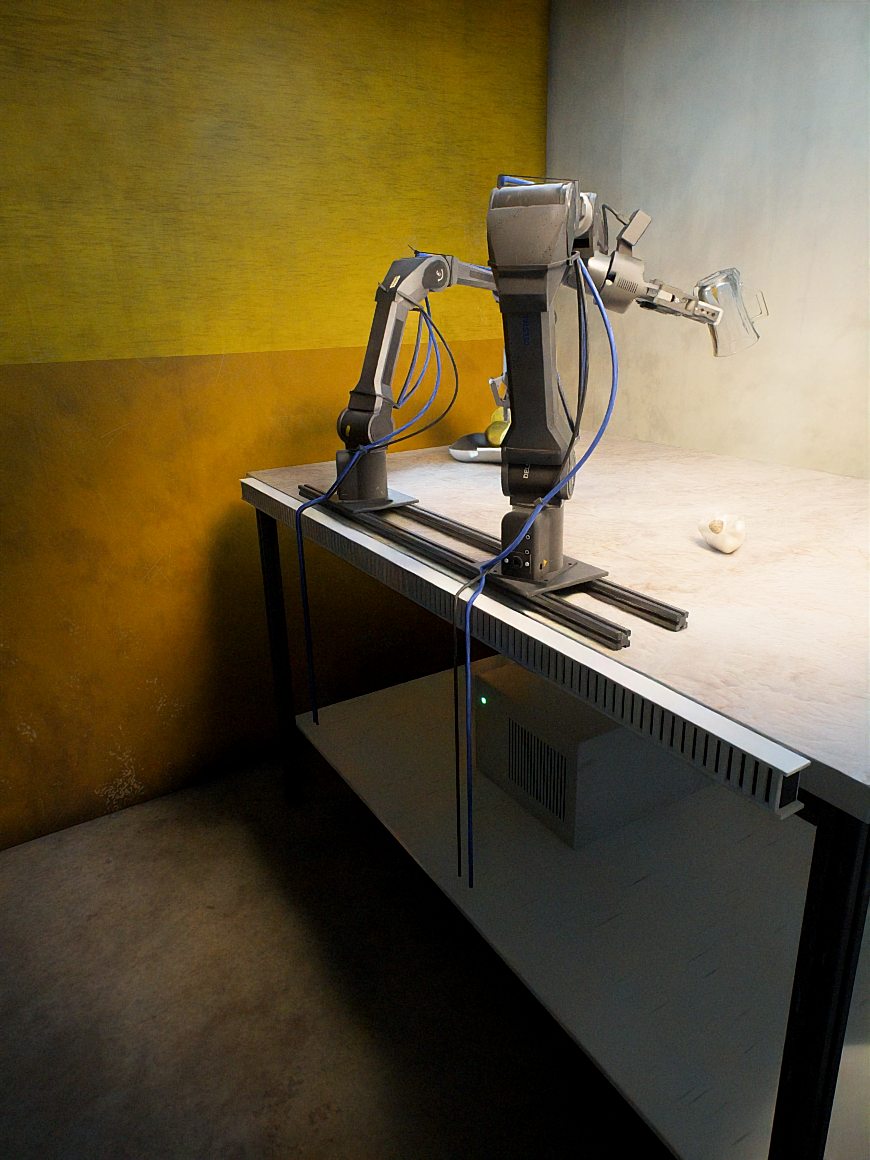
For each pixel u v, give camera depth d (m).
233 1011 1.418
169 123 1.648
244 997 1.445
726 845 1.464
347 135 1.854
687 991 1.162
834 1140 0.960
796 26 1.535
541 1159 1.166
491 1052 1.329
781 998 1.149
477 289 2.157
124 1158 1.185
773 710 0.692
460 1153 1.177
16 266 1.569
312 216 1.859
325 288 1.922
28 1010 1.434
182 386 1.800
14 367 1.612
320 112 1.807
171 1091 1.280
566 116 2.074
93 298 1.656
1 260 1.553
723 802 1.587
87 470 1.738
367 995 1.442
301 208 1.840
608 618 0.898
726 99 1.685
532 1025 1.376
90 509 1.763
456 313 2.141
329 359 1.976
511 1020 1.386
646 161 1.887
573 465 0.942
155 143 1.644
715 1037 1.091
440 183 2.015
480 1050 1.333
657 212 1.889
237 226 1.774
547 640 0.851
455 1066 1.307
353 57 1.816
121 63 1.576
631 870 1.405
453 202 2.049
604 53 1.931
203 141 1.692
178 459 1.839
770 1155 0.766
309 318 1.920
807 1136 0.721
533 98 2.096
